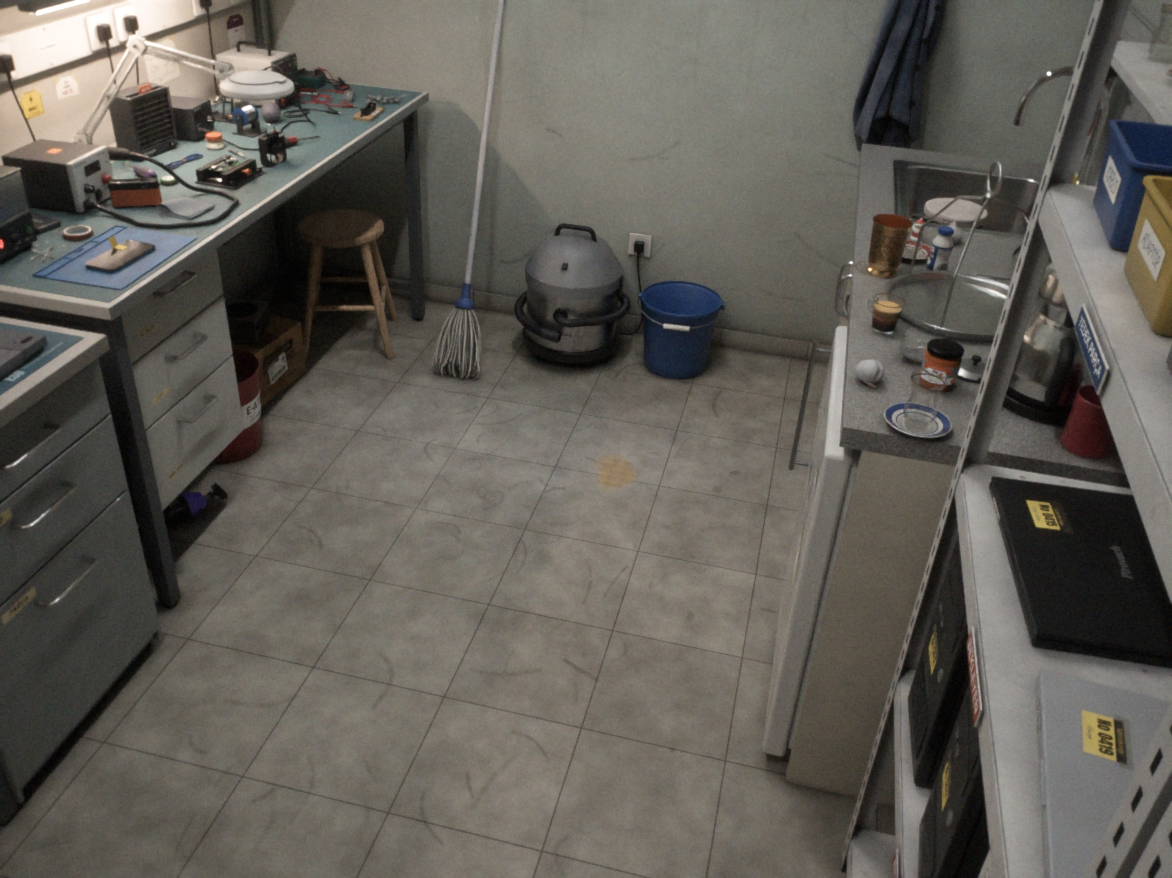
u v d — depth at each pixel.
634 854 2.096
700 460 3.305
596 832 2.135
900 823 1.556
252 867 2.031
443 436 3.348
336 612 2.640
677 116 3.569
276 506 2.996
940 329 2.079
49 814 2.109
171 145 2.942
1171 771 0.666
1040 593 1.296
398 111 3.391
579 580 2.790
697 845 2.121
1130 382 0.896
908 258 2.389
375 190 3.994
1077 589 1.306
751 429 3.477
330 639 2.559
